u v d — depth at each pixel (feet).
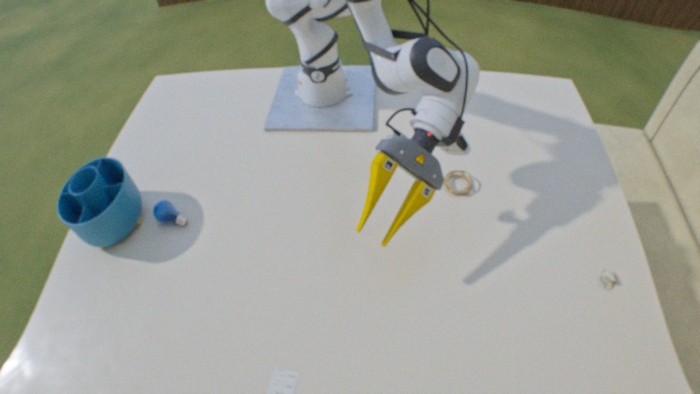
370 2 2.277
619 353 2.244
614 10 12.076
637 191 5.948
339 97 3.905
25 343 2.424
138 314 2.627
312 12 3.114
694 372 3.978
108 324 2.564
